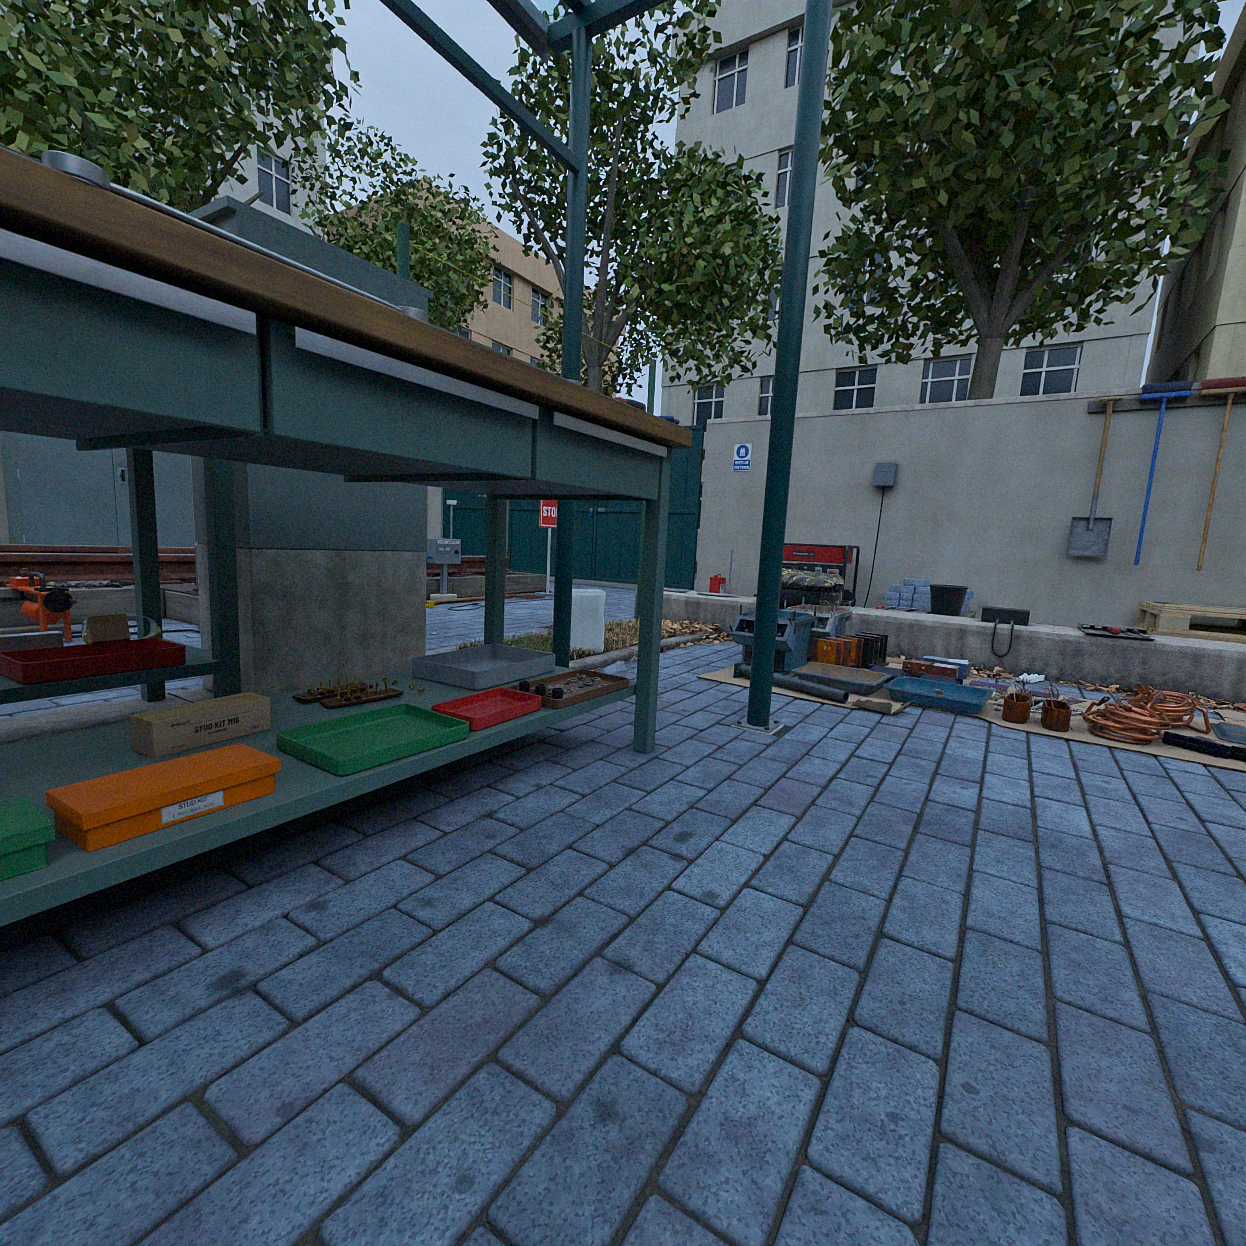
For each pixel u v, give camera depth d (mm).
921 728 2003
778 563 1842
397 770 1003
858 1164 573
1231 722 2267
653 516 1552
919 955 873
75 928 846
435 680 1552
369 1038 687
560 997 757
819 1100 643
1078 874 1123
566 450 1202
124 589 3270
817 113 1679
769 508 1826
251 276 658
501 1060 668
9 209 509
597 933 881
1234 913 1026
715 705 2153
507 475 1081
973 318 7360
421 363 895
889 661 3141
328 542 1861
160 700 1767
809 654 3063
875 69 5962
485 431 1017
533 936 868
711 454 6363
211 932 850
